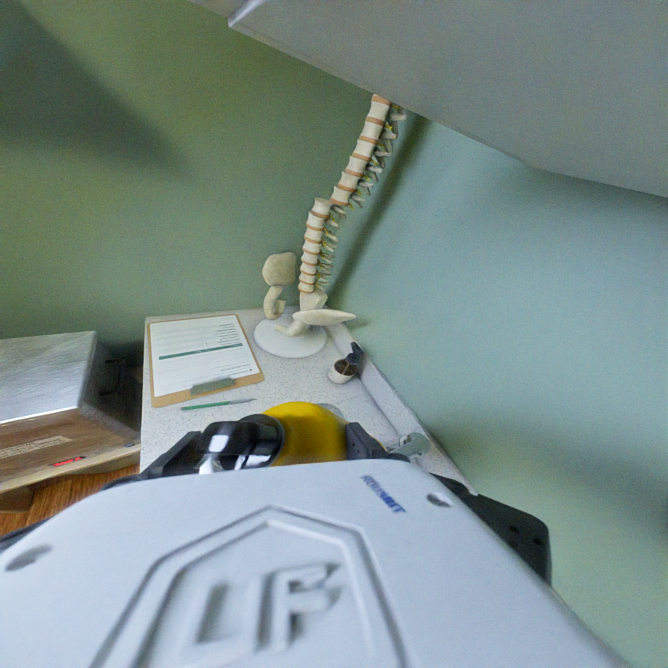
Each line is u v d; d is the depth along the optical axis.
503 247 0.309
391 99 0.152
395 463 0.075
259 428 0.101
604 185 0.226
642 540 0.250
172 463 0.092
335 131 0.447
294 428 0.128
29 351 0.433
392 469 0.072
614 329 0.239
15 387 0.383
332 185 0.535
